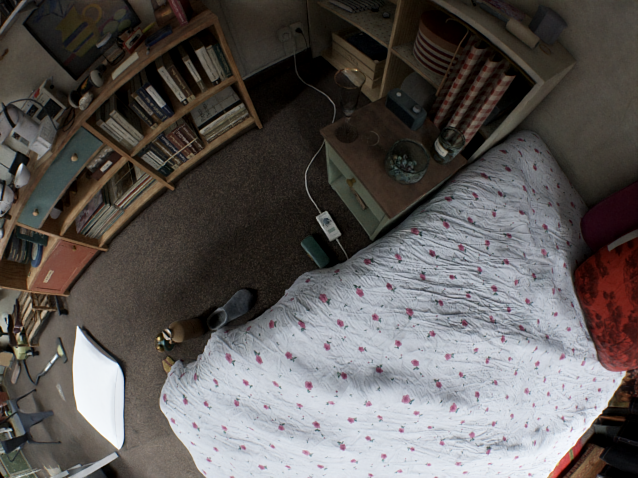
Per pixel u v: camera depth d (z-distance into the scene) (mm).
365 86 1300
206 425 553
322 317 671
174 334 802
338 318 670
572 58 465
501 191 741
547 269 670
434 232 735
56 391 798
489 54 541
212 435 543
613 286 471
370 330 658
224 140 1170
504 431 541
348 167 713
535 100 573
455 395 571
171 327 817
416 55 860
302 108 1305
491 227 736
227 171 1210
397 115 728
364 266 728
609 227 547
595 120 543
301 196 1175
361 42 1167
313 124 1276
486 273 699
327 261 1051
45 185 507
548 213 715
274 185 1189
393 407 588
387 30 926
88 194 769
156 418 875
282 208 1161
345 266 770
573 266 689
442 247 723
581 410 500
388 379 590
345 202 1077
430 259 716
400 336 640
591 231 644
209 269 1089
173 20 594
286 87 1349
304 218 1149
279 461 539
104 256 1093
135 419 856
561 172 784
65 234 767
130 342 980
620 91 368
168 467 784
